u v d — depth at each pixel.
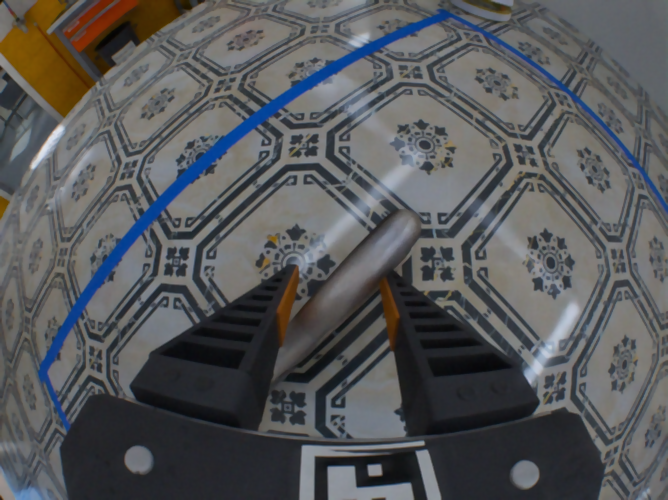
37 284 0.164
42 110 1.827
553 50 0.202
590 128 0.167
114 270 0.159
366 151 0.168
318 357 0.136
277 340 0.088
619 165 0.155
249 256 0.154
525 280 0.138
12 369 0.138
